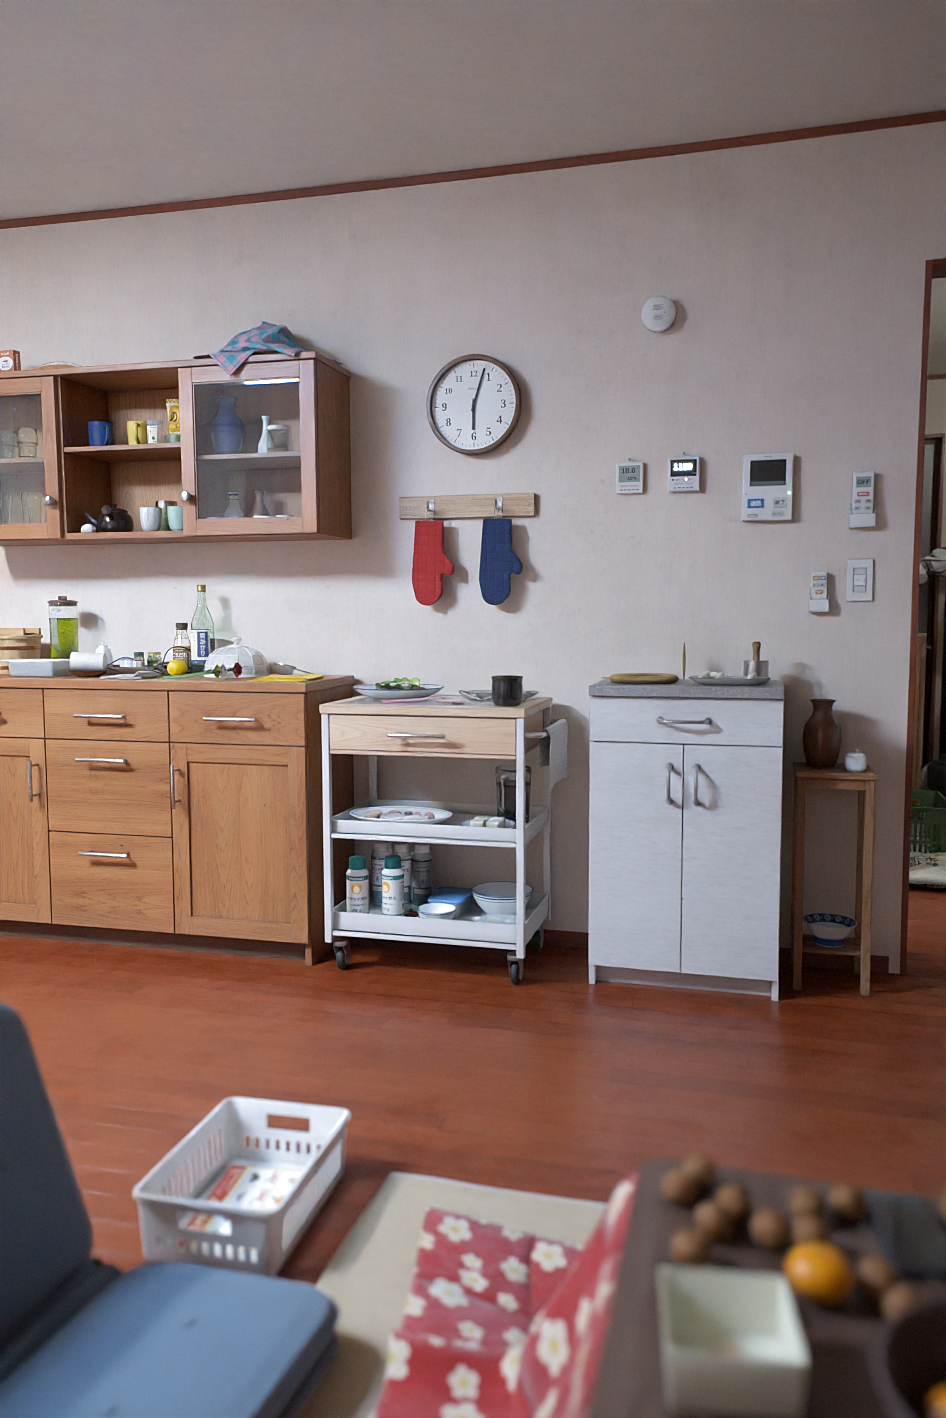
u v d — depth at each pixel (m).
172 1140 2.184
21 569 3.825
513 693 2.979
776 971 2.915
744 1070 2.500
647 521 3.237
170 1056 2.592
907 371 3.014
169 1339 1.450
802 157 3.037
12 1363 1.452
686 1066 2.522
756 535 3.158
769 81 2.757
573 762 3.363
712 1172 1.260
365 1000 2.952
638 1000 2.945
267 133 3.034
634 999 2.952
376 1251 1.784
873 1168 2.069
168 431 3.615
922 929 3.598
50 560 3.791
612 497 3.258
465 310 3.325
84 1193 1.991
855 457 3.069
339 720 3.084
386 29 2.502
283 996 2.986
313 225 3.429
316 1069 2.512
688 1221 1.203
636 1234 1.178
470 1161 2.092
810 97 2.845
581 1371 1.032
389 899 3.206
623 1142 2.165
